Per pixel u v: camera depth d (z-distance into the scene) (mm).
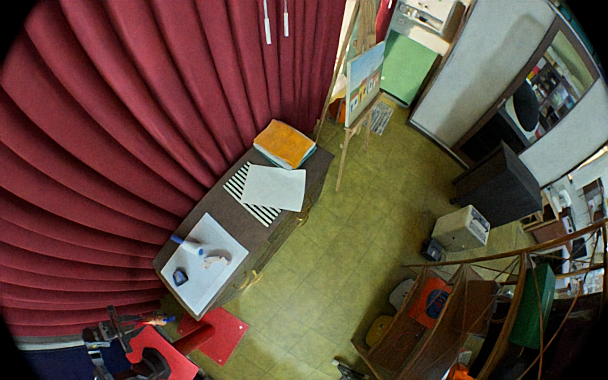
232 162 1148
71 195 289
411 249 1453
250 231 801
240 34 536
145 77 377
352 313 1253
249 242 782
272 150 891
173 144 607
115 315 253
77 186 287
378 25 1398
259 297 1299
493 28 500
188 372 483
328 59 1233
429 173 1763
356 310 1262
